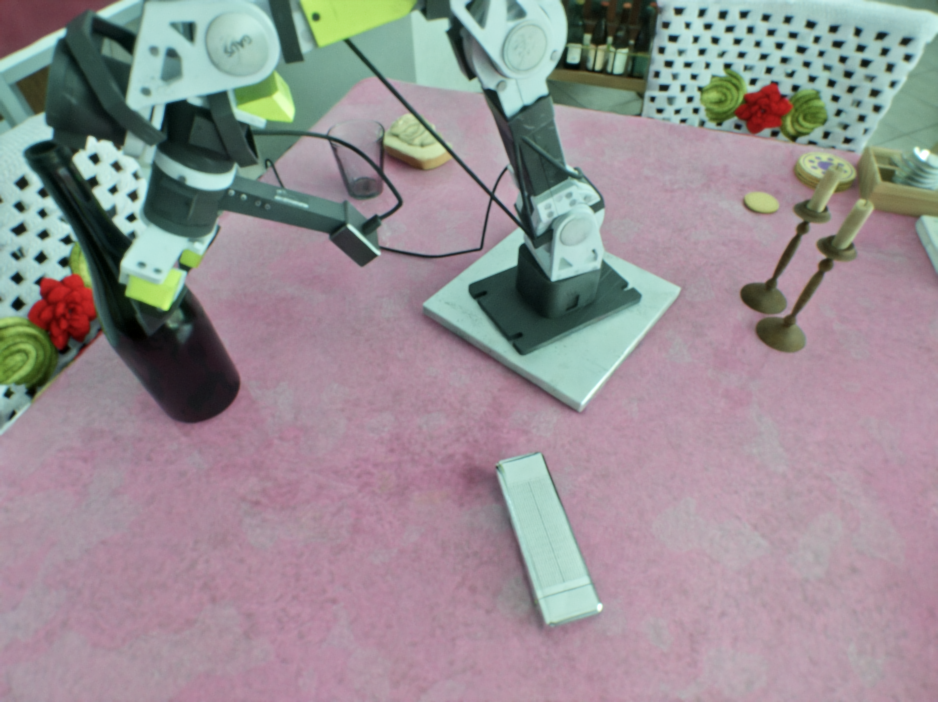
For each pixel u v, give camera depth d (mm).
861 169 856
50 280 629
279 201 428
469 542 493
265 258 744
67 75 318
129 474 537
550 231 542
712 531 498
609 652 435
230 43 319
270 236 772
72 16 1142
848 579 469
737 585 467
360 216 477
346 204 466
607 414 582
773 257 745
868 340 647
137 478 534
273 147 2166
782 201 830
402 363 627
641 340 649
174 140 369
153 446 558
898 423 572
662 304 662
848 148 954
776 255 748
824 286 708
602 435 565
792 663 427
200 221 416
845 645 435
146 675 423
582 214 532
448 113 1000
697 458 547
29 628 444
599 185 857
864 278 718
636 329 636
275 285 712
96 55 313
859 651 432
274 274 726
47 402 575
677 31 923
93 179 671
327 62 1796
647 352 637
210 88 335
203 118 350
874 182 798
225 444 559
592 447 556
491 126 972
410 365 626
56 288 630
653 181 864
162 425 574
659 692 416
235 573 476
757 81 960
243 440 562
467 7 383
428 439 563
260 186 431
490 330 635
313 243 767
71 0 1130
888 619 447
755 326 662
